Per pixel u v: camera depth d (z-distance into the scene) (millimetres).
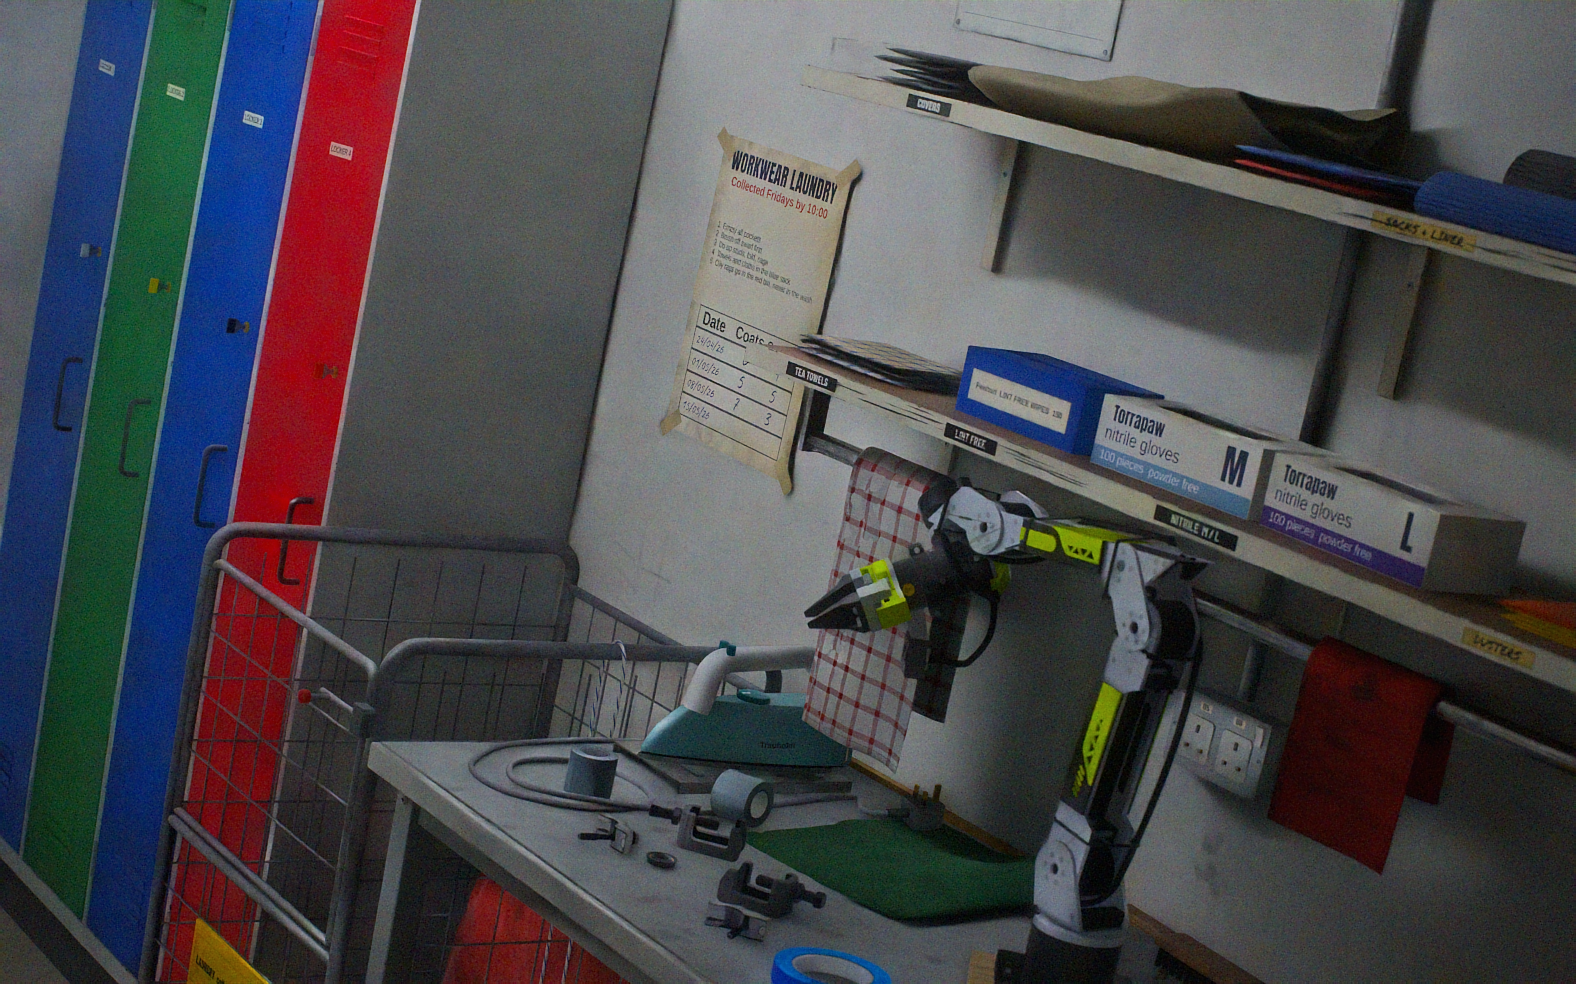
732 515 3807
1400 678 2635
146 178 4443
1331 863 2916
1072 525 2838
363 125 3853
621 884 2900
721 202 3855
